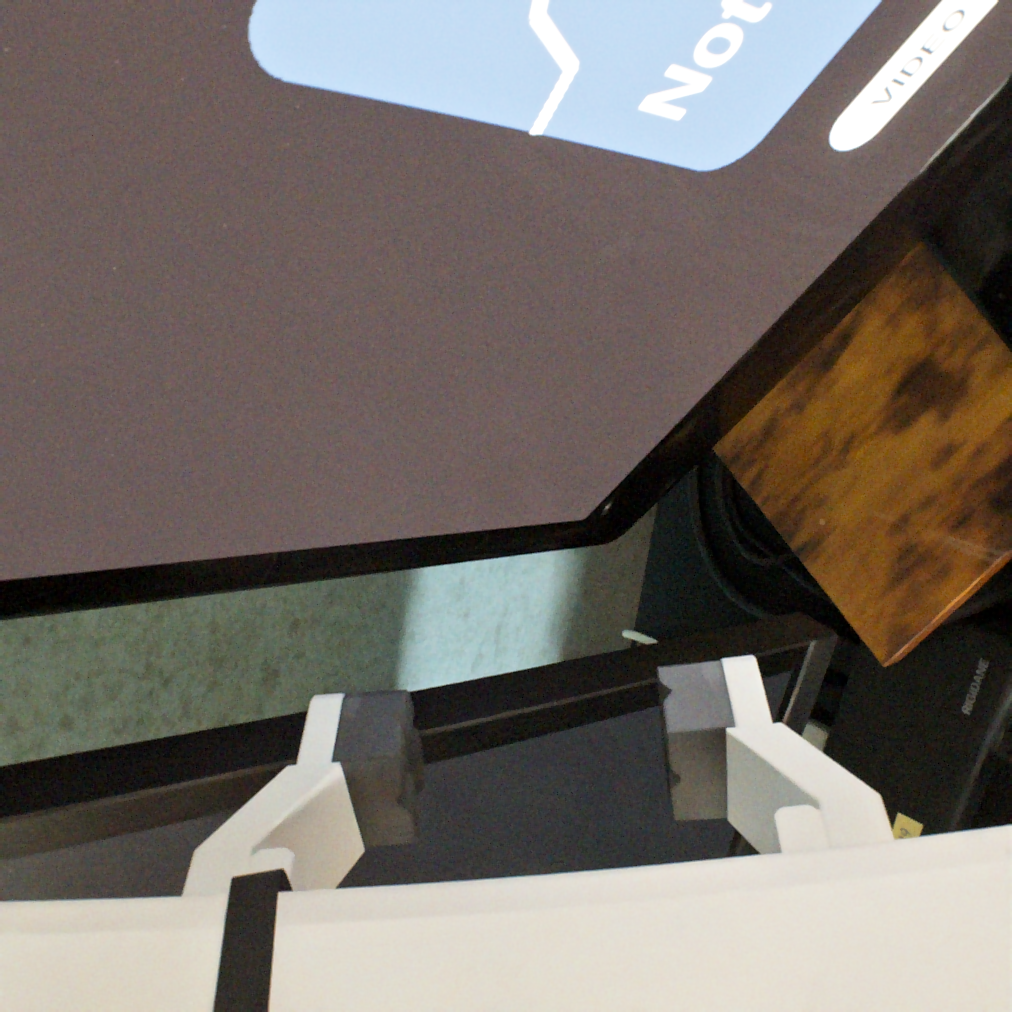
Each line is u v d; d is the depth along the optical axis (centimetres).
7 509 28.7
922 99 32.8
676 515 73.4
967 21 30.4
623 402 40.3
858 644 63.0
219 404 29.4
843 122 31.9
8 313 23.3
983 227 44.4
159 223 23.3
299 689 66.8
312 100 22.5
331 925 12.9
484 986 12.0
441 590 72.6
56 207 21.6
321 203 25.1
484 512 42.5
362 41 21.8
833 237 37.4
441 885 13.4
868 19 28.4
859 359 50.2
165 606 58.9
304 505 35.8
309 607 65.6
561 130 26.8
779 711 48.0
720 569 70.6
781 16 26.8
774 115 30.1
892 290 48.8
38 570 31.7
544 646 81.3
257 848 15.2
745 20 26.4
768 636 46.5
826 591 52.3
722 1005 11.4
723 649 44.4
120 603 34.8
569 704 38.4
